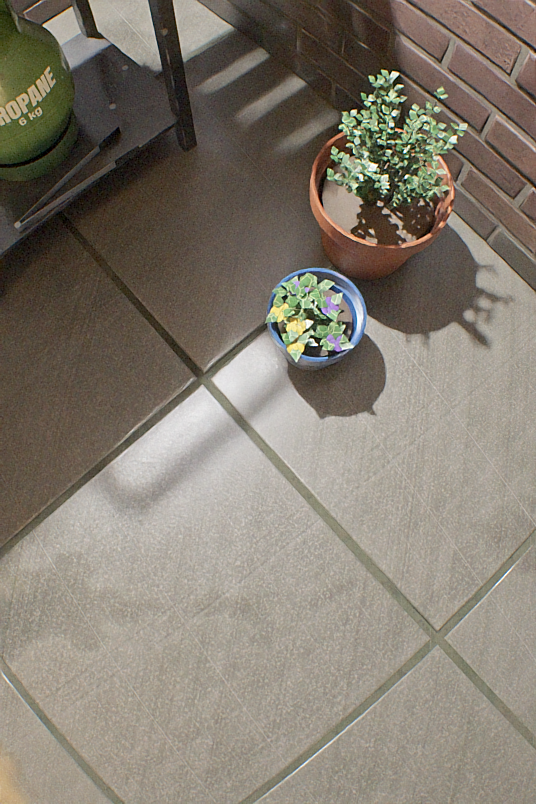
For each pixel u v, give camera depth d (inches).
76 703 36.13
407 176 33.11
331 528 39.07
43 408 41.20
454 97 35.44
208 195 45.22
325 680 36.55
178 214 44.82
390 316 42.63
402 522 39.00
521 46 28.06
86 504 39.51
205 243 44.17
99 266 43.89
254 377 41.56
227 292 43.16
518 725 35.41
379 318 42.59
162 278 43.49
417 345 42.07
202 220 44.67
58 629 37.39
